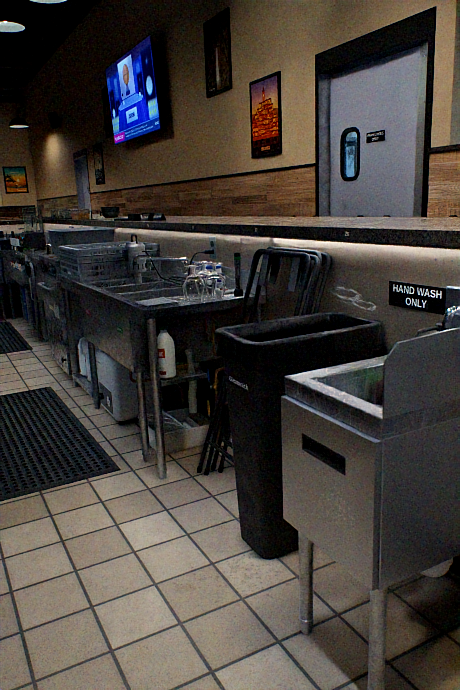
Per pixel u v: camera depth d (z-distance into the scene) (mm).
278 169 5250
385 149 4206
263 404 1754
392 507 1198
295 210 5132
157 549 2004
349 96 4458
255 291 2591
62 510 2290
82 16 9823
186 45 6560
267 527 1881
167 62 7078
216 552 1972
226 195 6227
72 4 9309
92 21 9391
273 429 1791
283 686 1417
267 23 5110
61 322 3809
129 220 4101
